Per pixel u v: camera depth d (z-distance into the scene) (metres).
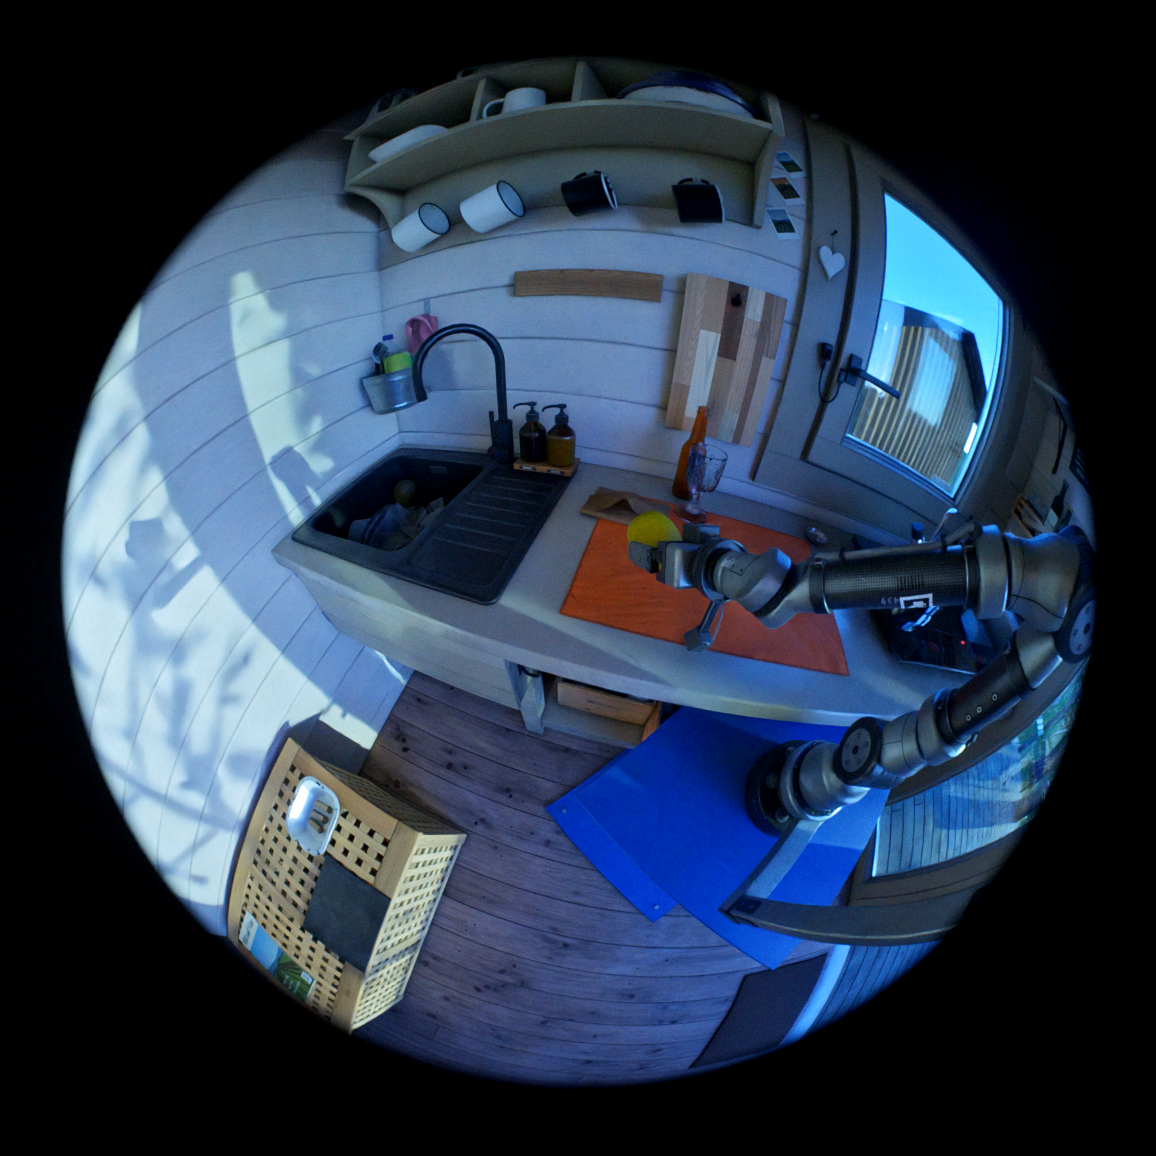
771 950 0.160
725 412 0.611
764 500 0.750
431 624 0.454
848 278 0.286
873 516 0.630
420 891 0.502
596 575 0.530
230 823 0.273
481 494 0.688
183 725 0.238
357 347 0.593
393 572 0.500
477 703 1.226
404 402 0.664
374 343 0.643
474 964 0.434
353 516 0.741
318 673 0.742
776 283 0.383
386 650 0.738
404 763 0.996
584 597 0.495
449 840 0.688
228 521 0.396
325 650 0.770
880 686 0.370
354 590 0.476
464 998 0.283
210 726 0.326
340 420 0.652
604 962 0.487
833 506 0.666
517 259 0.482
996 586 0.067
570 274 0.482
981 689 0.091
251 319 0.251
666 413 0.681
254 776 0.433
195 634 0.320
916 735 0.158
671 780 0.410
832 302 0.346
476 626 0.446
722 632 0.457
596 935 0.580
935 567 0.115
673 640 0.445
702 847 0.328
